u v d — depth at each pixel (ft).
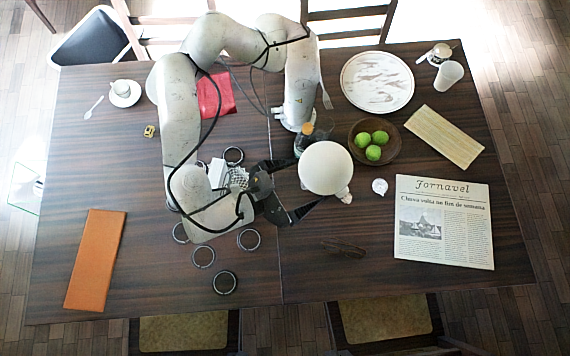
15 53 7.613
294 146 3.725
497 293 5.922
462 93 4.312
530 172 6.627
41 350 5.683
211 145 4.108
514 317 5.797
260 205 2.518
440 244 3.685
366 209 3.842
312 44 3.333
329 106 4.230
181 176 2.289
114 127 4.195
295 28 3.318
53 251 3.716
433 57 4.397
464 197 3.851
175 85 2.479
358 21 7.827
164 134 2.536
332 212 3.834
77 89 4.372
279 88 4.356
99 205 3.879
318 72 3.311
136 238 3.755
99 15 5.989
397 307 4.453
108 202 3.889
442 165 4.004
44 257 3.696
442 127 4.134
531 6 7.927
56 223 3.815
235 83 4.384
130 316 3.500
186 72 2.543
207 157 4.058
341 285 3.583
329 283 3.590
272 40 3.080
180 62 2.534
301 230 3.771
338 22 7.822
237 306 3.523
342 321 4.410
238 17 7.890
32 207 6.473
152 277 3.622
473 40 7.633
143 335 4.366
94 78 4.424
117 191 3.930
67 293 3.571
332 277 3.609
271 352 5.651
